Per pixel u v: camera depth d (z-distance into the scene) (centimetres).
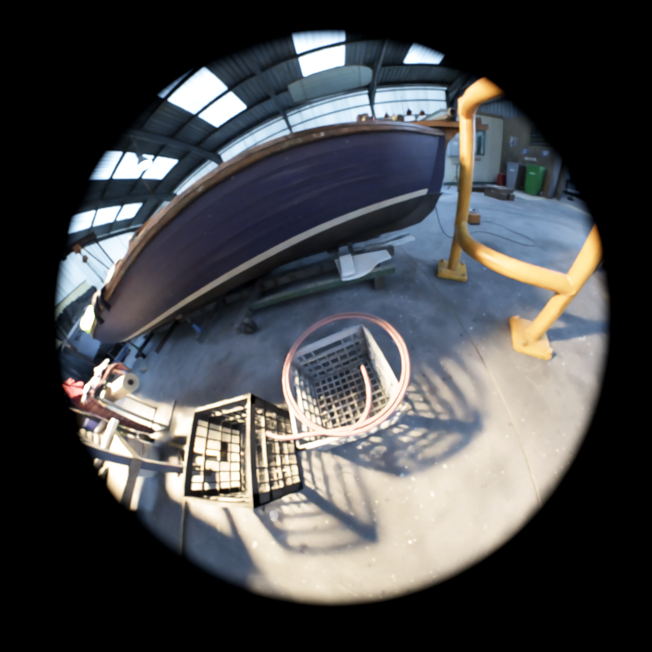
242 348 110.9
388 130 47.7
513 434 33.1
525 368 44.9
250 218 53.7
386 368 44.4
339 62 198.4
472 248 55.0
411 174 78.0
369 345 60.0
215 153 467.6
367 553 24.4
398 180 76.5
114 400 47.2
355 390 69.0
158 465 31.3
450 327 74.1
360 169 59.5
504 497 21.5
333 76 185.8
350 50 154.3
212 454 55.5
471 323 70.8
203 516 36.1
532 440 27.8
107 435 28.1
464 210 67.0
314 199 61.4
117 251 466.4
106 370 47.1
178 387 101.7
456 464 36.5
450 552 17.1
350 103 393.3
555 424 25.3
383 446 49.8
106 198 227.8
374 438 52.9
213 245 54.5
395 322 88.0
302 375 66.4
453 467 36.2
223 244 56.5
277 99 307.3
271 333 112.6
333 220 79.2
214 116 274.7
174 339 168.0
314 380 76.8
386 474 42.5
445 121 56.3
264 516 37.8
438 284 97.5
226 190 41.6
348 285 124.8
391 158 61.8
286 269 184.3
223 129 359.0
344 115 434.4
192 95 154.8
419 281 105.0
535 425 30.1
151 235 37.2
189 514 35.7
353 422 58.6
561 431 22.3
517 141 184.4
